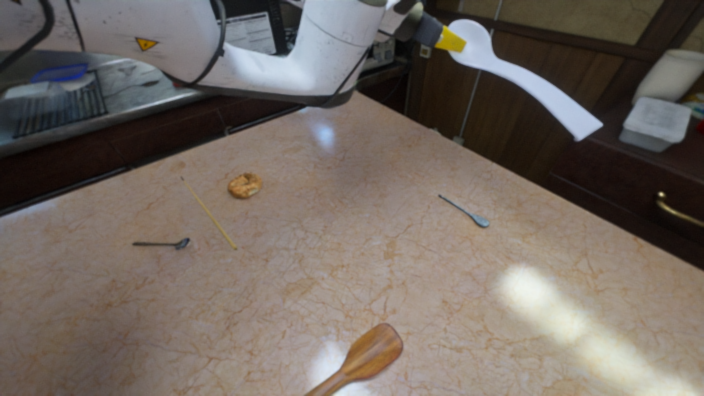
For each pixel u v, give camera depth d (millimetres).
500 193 680
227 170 769
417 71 1593
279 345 441
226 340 448
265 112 1201
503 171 741
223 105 1072
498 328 452
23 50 152
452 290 501
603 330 447
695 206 610
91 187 729
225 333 456
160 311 484
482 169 748
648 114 693
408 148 827
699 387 389
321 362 422
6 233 621
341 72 347
